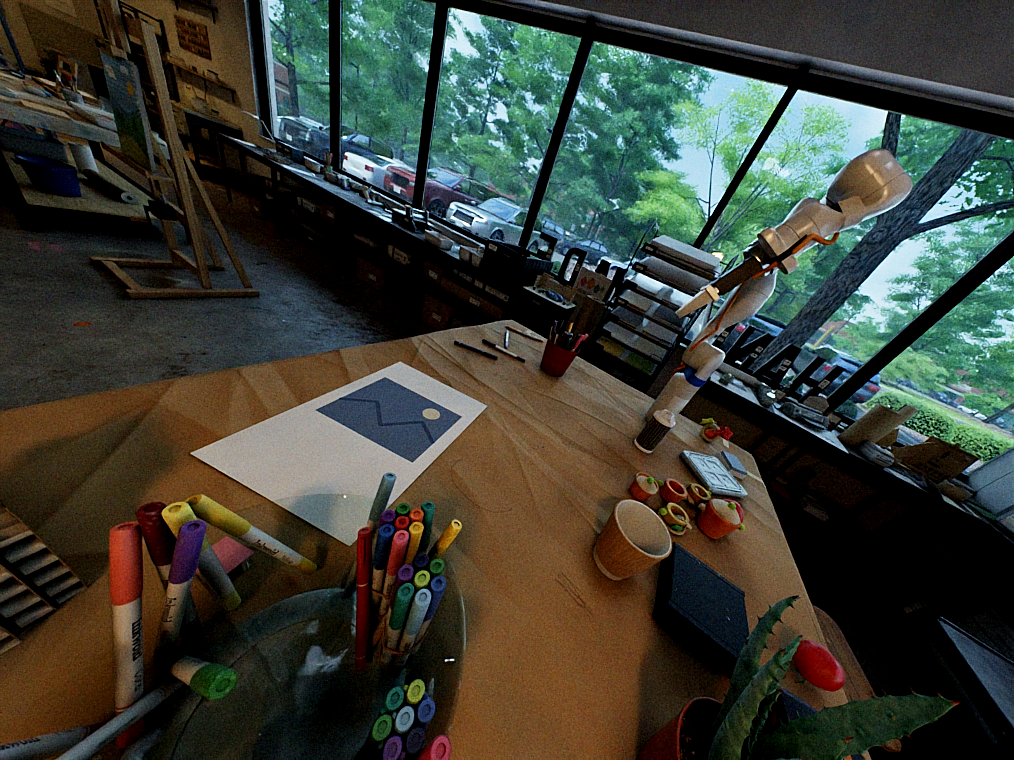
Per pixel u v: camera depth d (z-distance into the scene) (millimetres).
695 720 290
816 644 454
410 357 819
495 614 383
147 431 412
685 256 1972
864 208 464
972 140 3498
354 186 3341
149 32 1461
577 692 348
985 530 1680
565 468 671
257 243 3225
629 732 335
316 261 3414
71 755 162
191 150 4584
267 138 4296
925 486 1847
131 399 441
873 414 1910
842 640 863
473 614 374
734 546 662
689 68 19364
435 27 2759
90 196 2323
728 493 809
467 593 391
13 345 1324
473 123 25340
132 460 377
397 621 218
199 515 214
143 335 1634
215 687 159
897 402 9899
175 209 1933
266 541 268
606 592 463
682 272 2255
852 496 2416
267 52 3989
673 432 1042
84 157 2572
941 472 2048
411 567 218
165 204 1917
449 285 2829
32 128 3157
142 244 2381
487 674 332
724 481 845
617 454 796
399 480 491
